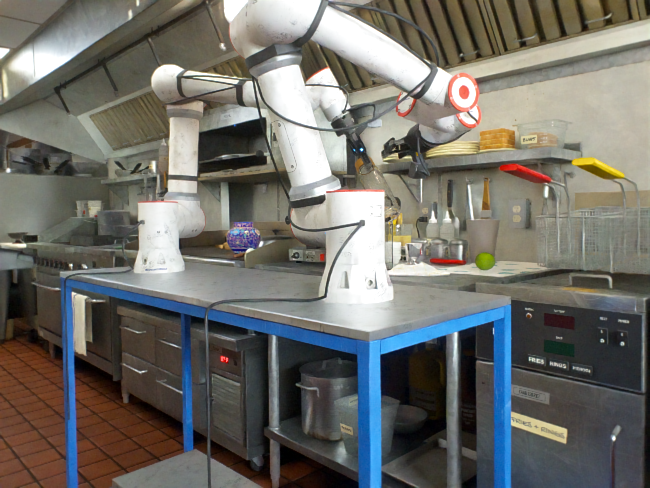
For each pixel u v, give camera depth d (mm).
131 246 3078
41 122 4865
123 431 2764
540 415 1280
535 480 1296
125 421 2897
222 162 3151
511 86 2192
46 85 3604
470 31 2193
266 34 1010
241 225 2592
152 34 2734
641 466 1124
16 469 2366
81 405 3155
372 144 2766
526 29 2016
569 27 1920
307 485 2188
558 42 1968
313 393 2031
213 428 2366
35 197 4858
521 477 1322
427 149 1378
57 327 3818
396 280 1596
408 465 1809
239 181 3253
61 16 2968
